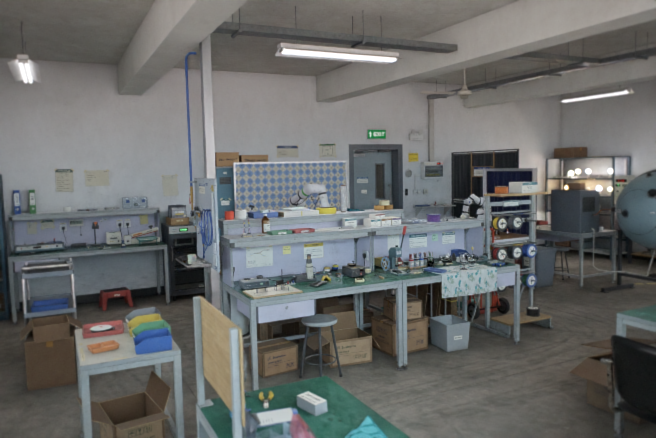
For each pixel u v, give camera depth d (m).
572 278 8.334
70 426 3.816
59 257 6.626
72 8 4.878
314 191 7.058
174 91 7.807
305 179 8.177
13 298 6.438
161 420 3.403
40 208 7.156
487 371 4.658
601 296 7.174
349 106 9.055
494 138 10.468
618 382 2.978
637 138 9.756
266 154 8.474
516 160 8.585
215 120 8.092
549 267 7.814
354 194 9.420
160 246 7.141
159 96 7.721
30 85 7.016
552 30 4.630
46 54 6.716
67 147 7.250
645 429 3.588
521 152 10.795
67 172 7.268
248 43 6.376
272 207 7.962
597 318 6.166
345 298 7.384
